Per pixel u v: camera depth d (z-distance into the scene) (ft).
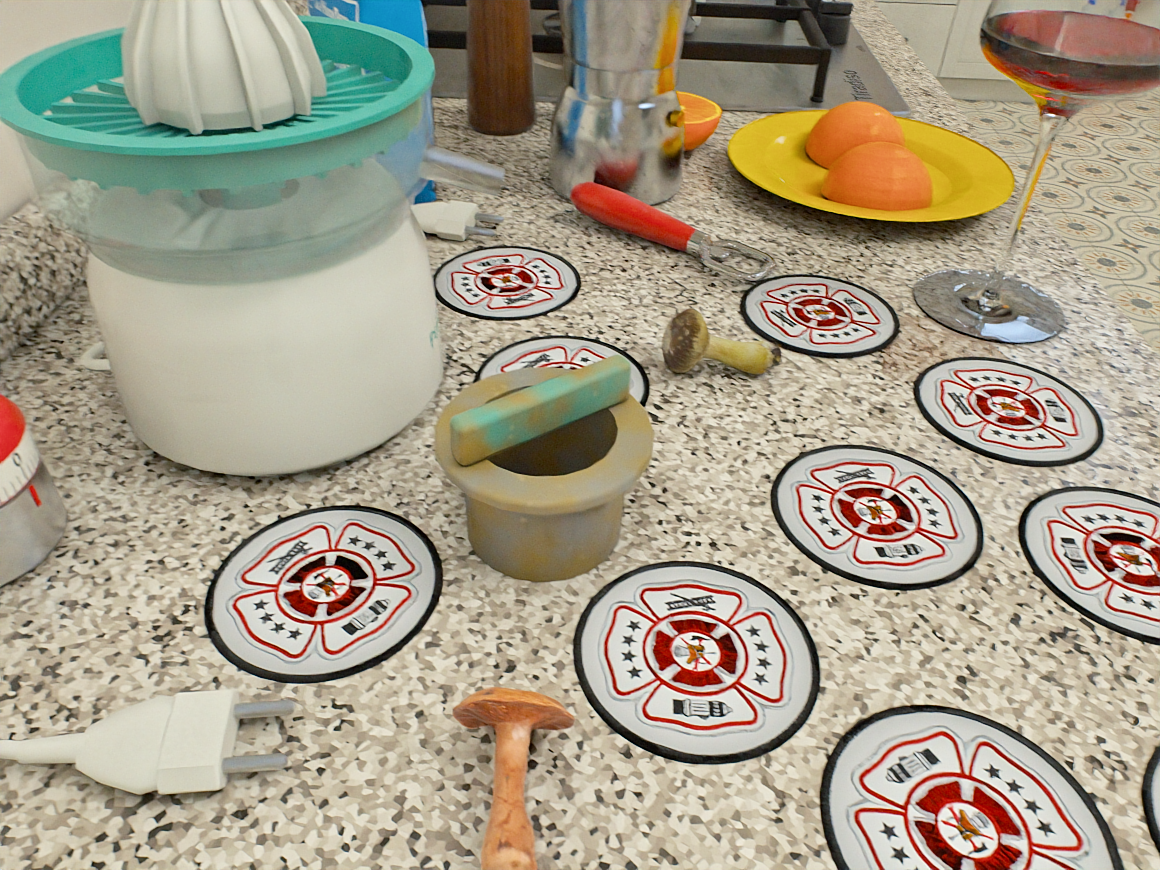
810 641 1.067
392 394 1.259
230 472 1.219
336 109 1.170
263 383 1.139
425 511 1.229
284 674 1.013
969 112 11.317
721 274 1.774
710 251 1.791
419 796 0.907
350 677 1.016
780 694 1.009
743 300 1.681
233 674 1.015
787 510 1.247
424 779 0.921
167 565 1.140
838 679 1.030
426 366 1.320
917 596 1.131
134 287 1.097
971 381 1.501
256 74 1.052
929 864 0.863
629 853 0.867
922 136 2.261
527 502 1.007
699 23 3.155
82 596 1.098
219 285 1.076
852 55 2.898
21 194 1.580
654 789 0.919
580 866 0.856
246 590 1.109
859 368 1.528
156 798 0.898
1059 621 1.105
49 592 1.101
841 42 2.983
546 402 1.063
